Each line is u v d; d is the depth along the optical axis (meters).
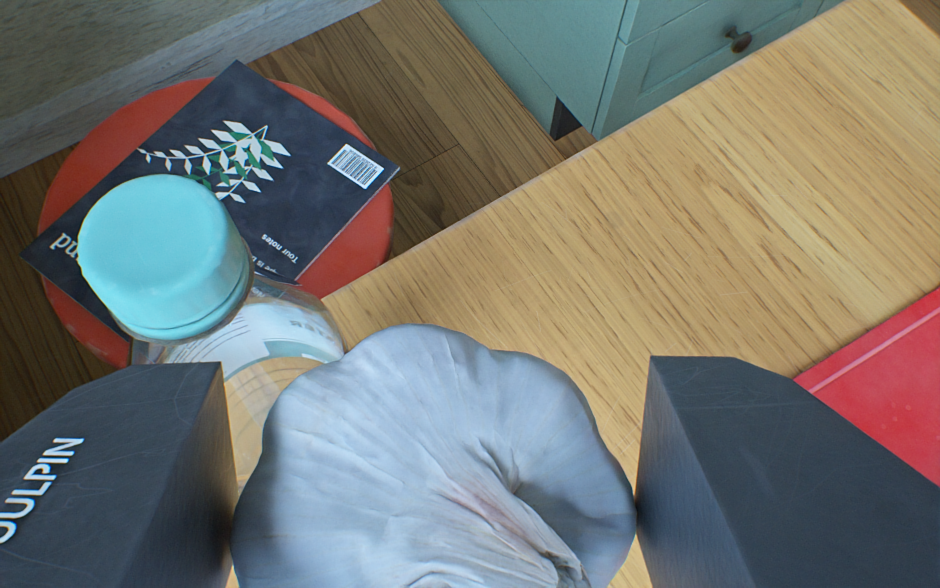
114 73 1.287
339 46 1.440
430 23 1.469
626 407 0.383
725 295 0.410
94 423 0.087
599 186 0.436
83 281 0.718
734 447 0.084
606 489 0.098
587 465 0.097
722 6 1.133
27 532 0.072
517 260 0.416
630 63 1.104
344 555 0.084
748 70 0.473
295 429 0.096
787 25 1.316
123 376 0.095
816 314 0.407
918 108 0.464
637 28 1.042
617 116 1.209
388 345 0.099
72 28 1.189
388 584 0.083
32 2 1.123
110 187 0.761
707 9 1.114
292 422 0.096
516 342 0.396
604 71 1.129
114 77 1.289
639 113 1.247
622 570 0.352
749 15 1.222
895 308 0.410
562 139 1.367
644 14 1.025
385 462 0.088
